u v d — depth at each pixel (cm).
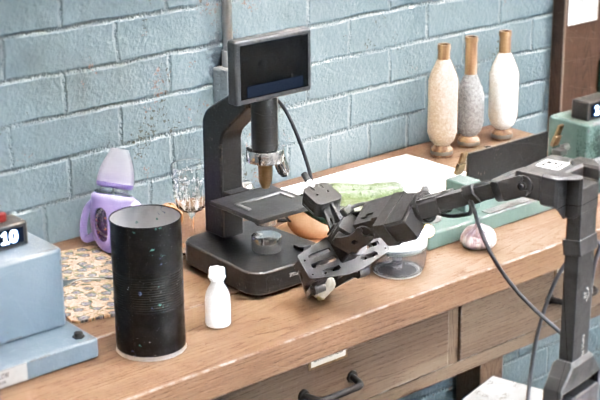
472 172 255.1
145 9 248.3
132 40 248.1
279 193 231.5
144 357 202.0
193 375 198.2
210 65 260.5
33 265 200.5
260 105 220.6
